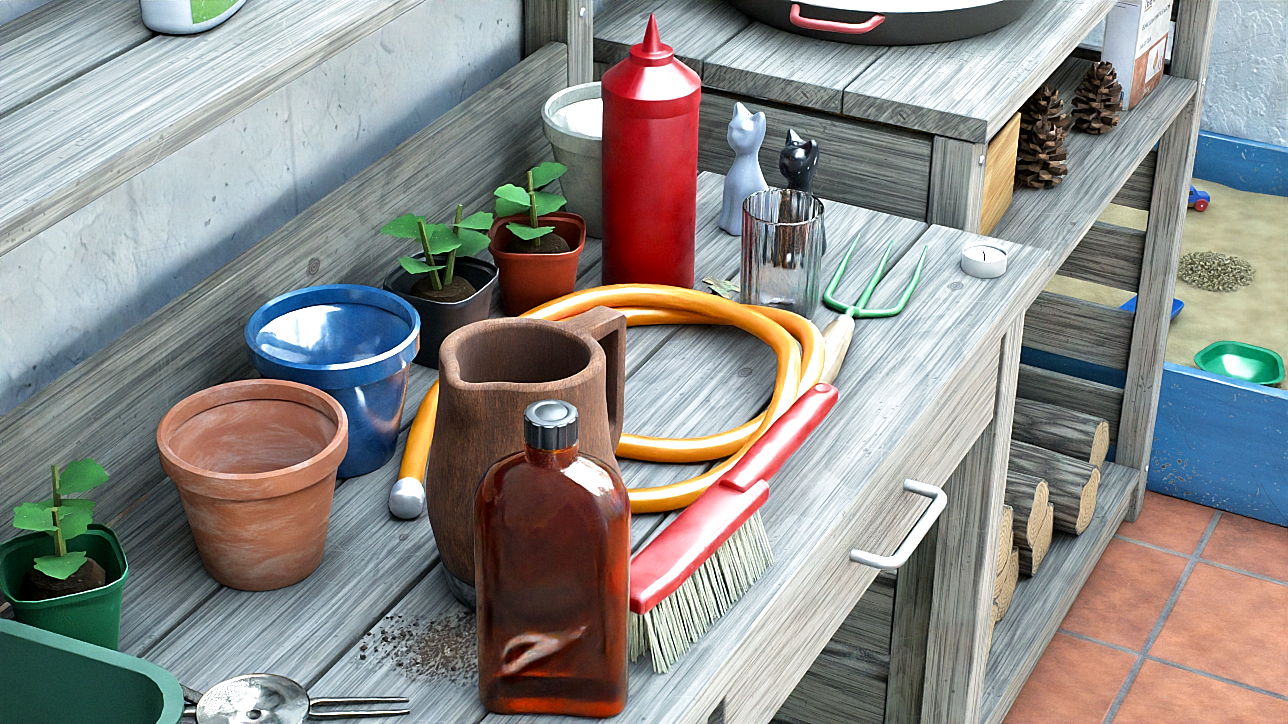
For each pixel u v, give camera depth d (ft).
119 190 5.288
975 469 6.765
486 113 6.401
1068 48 7.151
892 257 6.451
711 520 4.942
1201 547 10.164
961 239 6.549
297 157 5.924
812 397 5.303
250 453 5.175
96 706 4.332
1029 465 9.634
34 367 5.168
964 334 6.072
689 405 5.743
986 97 6.691
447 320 5.766
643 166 5.980
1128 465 10.189
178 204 5.507
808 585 5.229
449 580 4.994
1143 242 9.735
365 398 5.286
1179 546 10.168
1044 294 10.083
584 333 4.901
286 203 5.930
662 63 5.916
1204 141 12.412
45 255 5.106
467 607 4.997
